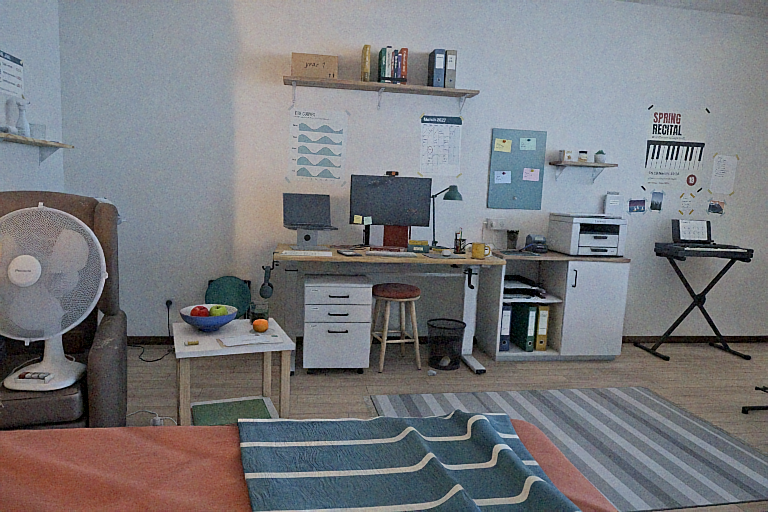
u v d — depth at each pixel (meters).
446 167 3.871
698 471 2.259
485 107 3.854
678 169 4.151
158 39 3.465
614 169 4.072
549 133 3.954
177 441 1.086
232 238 3.715
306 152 3.707
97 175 3.525
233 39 3.534
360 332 3.226
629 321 4.276
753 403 3.083
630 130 4.047
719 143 4.175
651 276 4.249
